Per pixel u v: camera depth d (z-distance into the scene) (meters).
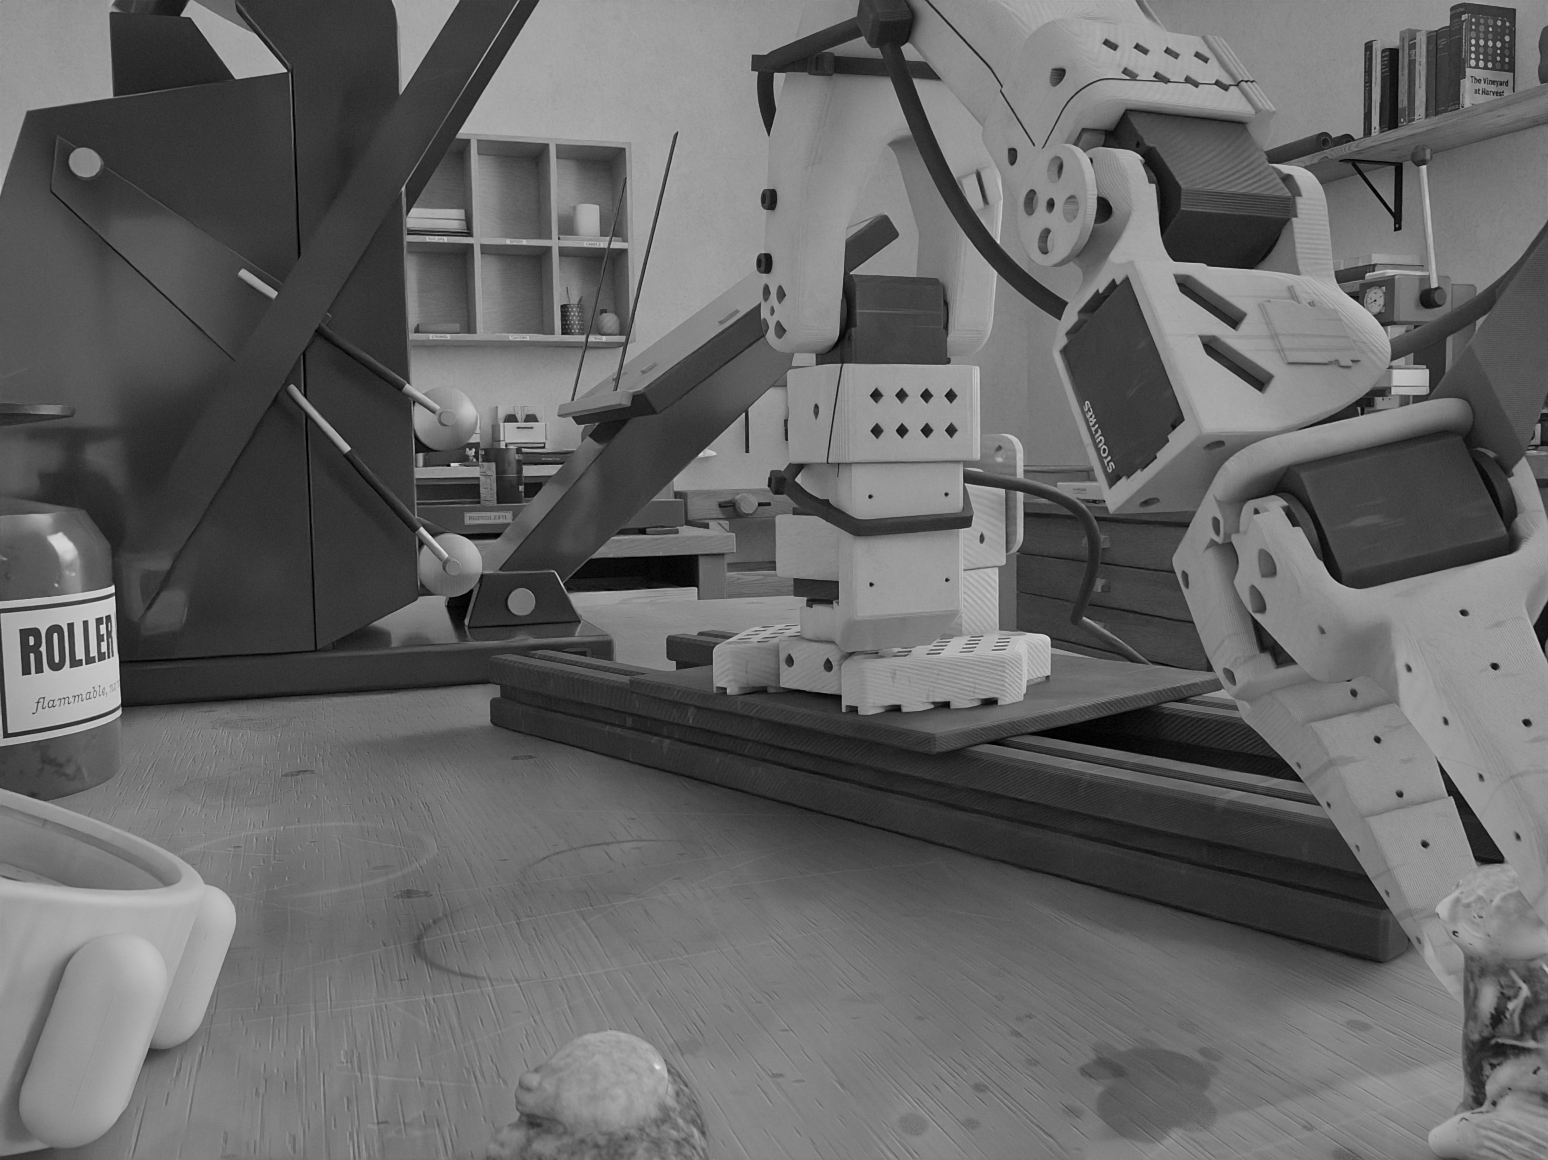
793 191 0.387
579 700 0.542
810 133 0.384
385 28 0.669
